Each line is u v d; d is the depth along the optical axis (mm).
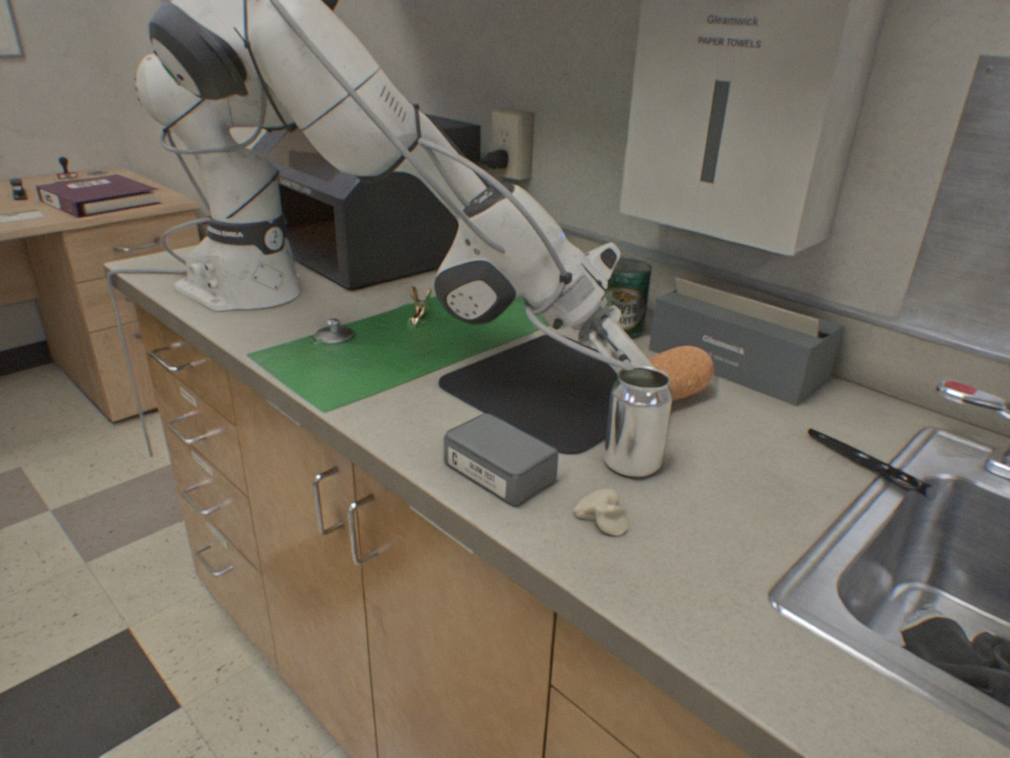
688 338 1037
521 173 1333
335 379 974
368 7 1539
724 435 881
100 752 1436
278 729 1494
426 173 724
